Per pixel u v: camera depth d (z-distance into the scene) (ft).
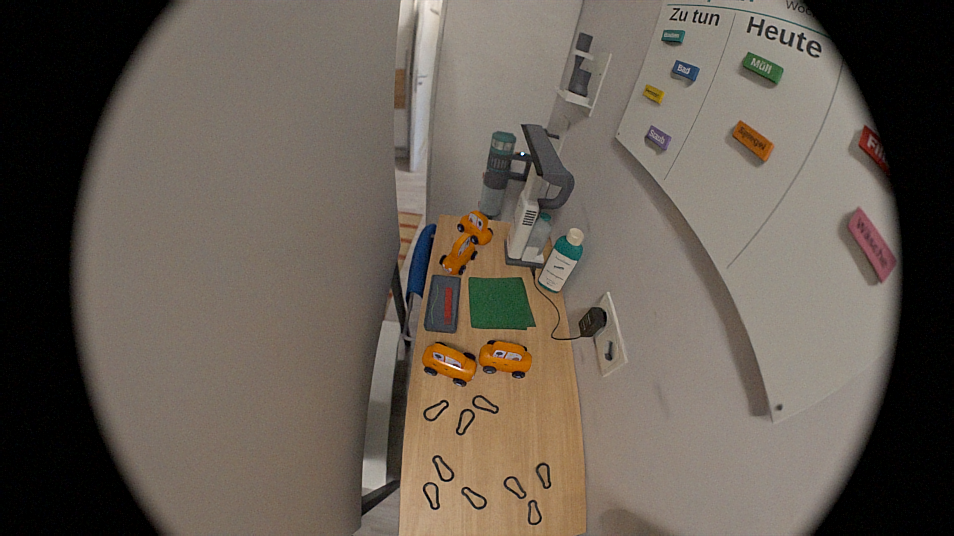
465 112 3.002
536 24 2.008
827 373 0.176
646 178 1.233
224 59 0.198
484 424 1.514
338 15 0.523
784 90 0.245
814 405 0.198
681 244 0.968
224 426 0.330
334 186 1.018
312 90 0.616
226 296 0.418
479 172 3.750
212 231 0.351
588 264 1.921
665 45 0.782
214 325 0.367
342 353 1.274
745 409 0.476
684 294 0.928
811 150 0.226
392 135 1.784
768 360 0.417
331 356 1.122
